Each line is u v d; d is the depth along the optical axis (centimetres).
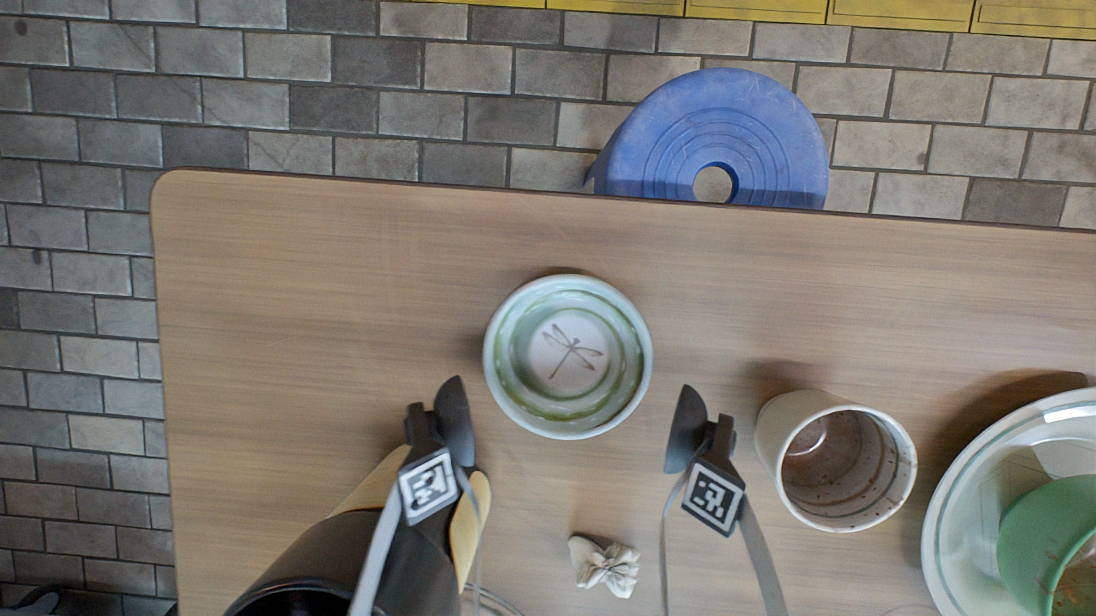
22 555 118.3
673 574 28.1
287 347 26.9
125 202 102.5
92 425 111.5
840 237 24.5
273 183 25.4
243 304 26.6
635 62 92.9
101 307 106.5
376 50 94.8
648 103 51.5
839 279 24.8
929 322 25.0
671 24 91.6
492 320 23.7
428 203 25.2
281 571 15.3
